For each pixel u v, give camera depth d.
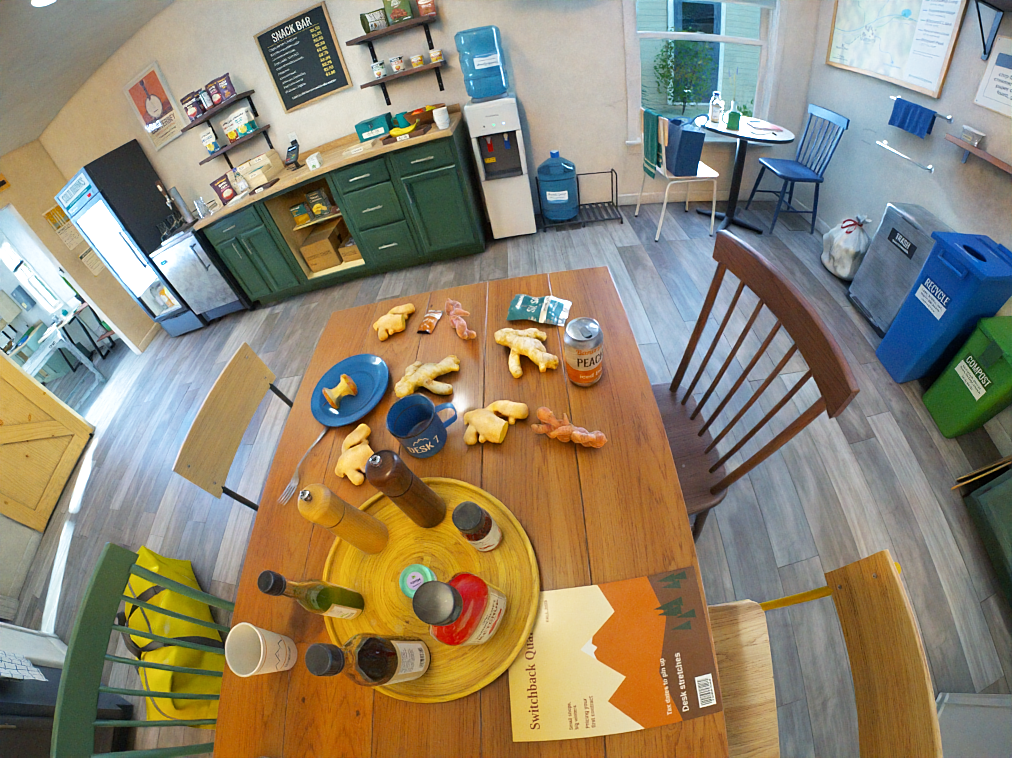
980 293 0.734
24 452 1.399
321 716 0.351
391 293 2.304
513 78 1.886
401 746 0.325
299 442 0.681
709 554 1.038
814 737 0.571
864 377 1.302
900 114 1.036
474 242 2.264
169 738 0.709
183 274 2.138
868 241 1.527
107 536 1.381
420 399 0.610
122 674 0.860
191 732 0.744
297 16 1.385
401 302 0.924
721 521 1.098
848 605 0.358
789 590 0.888
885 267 1.292
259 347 2.240
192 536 1.348
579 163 2.363
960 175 0.860
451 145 1.775
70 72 0.950
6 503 1.168
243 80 1.629
